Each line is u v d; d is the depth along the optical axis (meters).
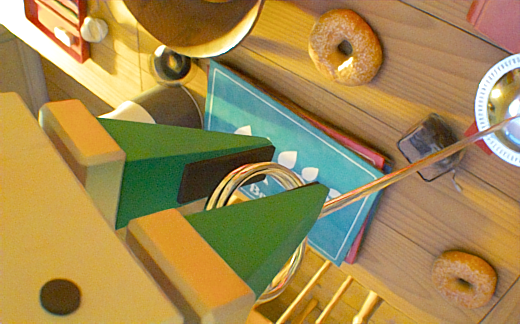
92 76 1.002
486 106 0.368
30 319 0.062
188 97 0.791
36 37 1.103
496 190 0.513
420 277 0.664
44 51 1.110
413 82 0.517
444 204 0.572
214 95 0.720
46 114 0.114
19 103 0.106
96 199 0.111
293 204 0.122
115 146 0.110
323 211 0.154
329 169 0.640
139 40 0.818
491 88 0.363
